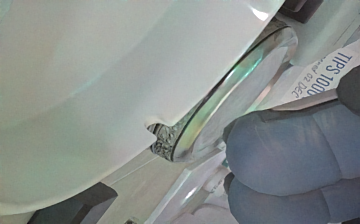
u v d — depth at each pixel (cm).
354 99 6.3
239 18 18.7
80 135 17.1
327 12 28.0
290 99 47.8
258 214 7.5
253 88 24.8
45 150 16.0
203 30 19.0
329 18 28.1
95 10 15.5
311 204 7.4
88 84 18.4
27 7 12.9
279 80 41.4
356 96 6.4
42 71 15.5
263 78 25.1
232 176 8.1
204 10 18.9
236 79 20.7
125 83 18.6
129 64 18.9
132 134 17.7
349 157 6.2
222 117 23.9
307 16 27.9
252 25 18.7
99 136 17.3
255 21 18.6
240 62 20.7
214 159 52.0
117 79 18.7
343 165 6.3
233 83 20.7
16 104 15.7
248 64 20.8
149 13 18.3
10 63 14.0
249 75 22.2
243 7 18.6
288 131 6.3
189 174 47.0
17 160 14.9
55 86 16.8
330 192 7.4
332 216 7.6
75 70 17.0
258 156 6.3
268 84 27.2
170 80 18.8
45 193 14.2
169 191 48.1
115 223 40.6
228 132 7.0
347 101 6.3
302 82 47.0
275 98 48.4
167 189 47.5
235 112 25.5
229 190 8.0
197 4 18.9
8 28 12.9
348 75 6.7
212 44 19.0
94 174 16.1
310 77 46.6
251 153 6.4
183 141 21.8
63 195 14.7
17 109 15.9
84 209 24.3
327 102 6.5
